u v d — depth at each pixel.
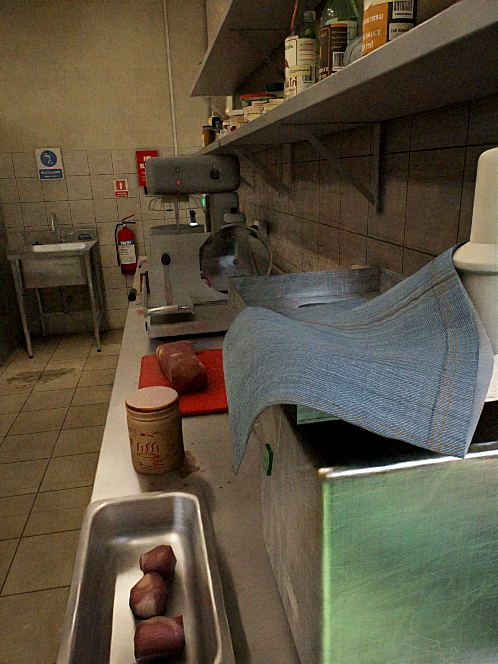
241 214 1.721
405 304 0.477
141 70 4.021
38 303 4.380
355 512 0.396
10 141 4.014
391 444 0.413
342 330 0.522
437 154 0.930
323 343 0.476
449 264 0.435
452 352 0.408
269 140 1.645
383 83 0.607
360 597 0.426
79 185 4.204
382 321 0.497
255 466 0.915
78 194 4.224
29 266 3.806
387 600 0.432
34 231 4.254
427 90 0.679
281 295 0.769
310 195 1.720
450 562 0.431
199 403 1.149
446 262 0.439
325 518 0.395
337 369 0.385
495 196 0.411
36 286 3.860
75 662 0.500
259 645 0.569
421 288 0.462
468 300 0.425
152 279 1.746
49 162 4.096
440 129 0.913
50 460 2.529
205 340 1.618
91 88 3.999
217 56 2.024
